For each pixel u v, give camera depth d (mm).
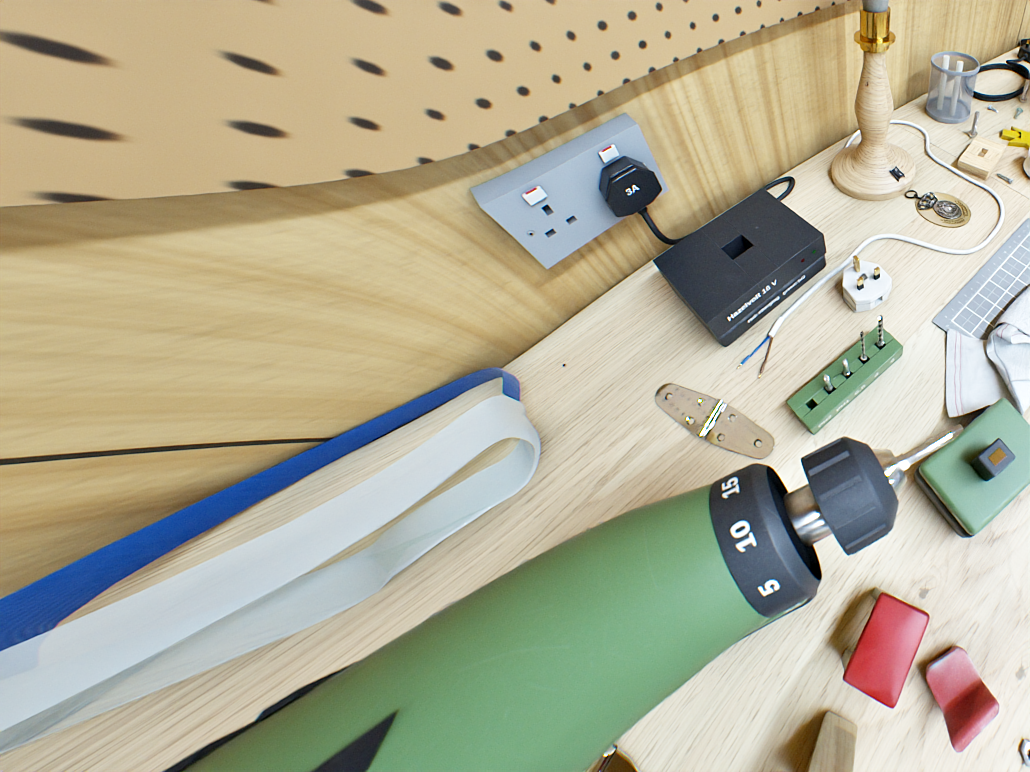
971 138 656
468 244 280
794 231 420
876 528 132
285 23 182
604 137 311
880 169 541
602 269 405
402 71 202
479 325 317
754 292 379
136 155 184
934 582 291
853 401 379
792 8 391
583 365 365
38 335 214
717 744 219
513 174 275
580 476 303
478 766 82
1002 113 715
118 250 208
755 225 420
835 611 271
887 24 400
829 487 131
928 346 422
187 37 176
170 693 239
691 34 323
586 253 379
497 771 82
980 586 291
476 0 206
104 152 182
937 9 618
